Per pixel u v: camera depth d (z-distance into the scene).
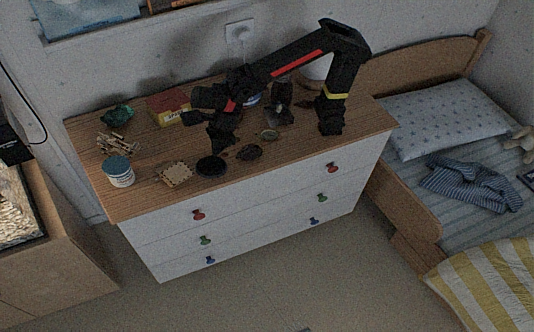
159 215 1.262
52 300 1.588
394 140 1.810
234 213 1.468
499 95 2.055
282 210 1.615
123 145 1.273
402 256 1.904
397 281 1.880
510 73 1.931
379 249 1.964
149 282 1.853
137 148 1.302
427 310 1.808
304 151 1.310
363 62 1.045
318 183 1.540
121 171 1.157
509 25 1.800
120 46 1.224
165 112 1.291
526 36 1.755
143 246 1.397
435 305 1.820
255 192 1.391
